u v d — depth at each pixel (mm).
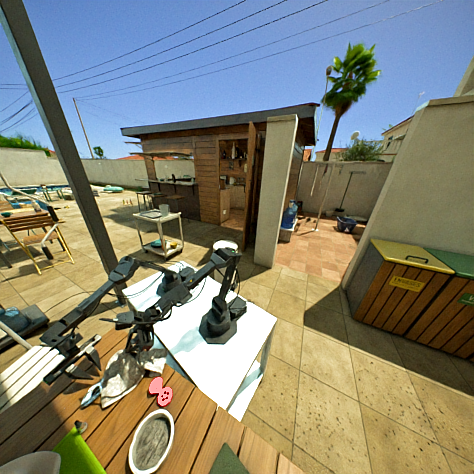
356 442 894
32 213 2364
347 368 1230
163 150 4127
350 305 1757
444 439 914
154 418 454
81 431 429
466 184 1253
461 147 1197
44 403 485
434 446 889
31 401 488
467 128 1154
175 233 3613
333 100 10790
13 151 9401
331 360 1279
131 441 424
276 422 955
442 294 1205
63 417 460
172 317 847
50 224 2139
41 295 1807
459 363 1289
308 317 1649
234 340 744
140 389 523
